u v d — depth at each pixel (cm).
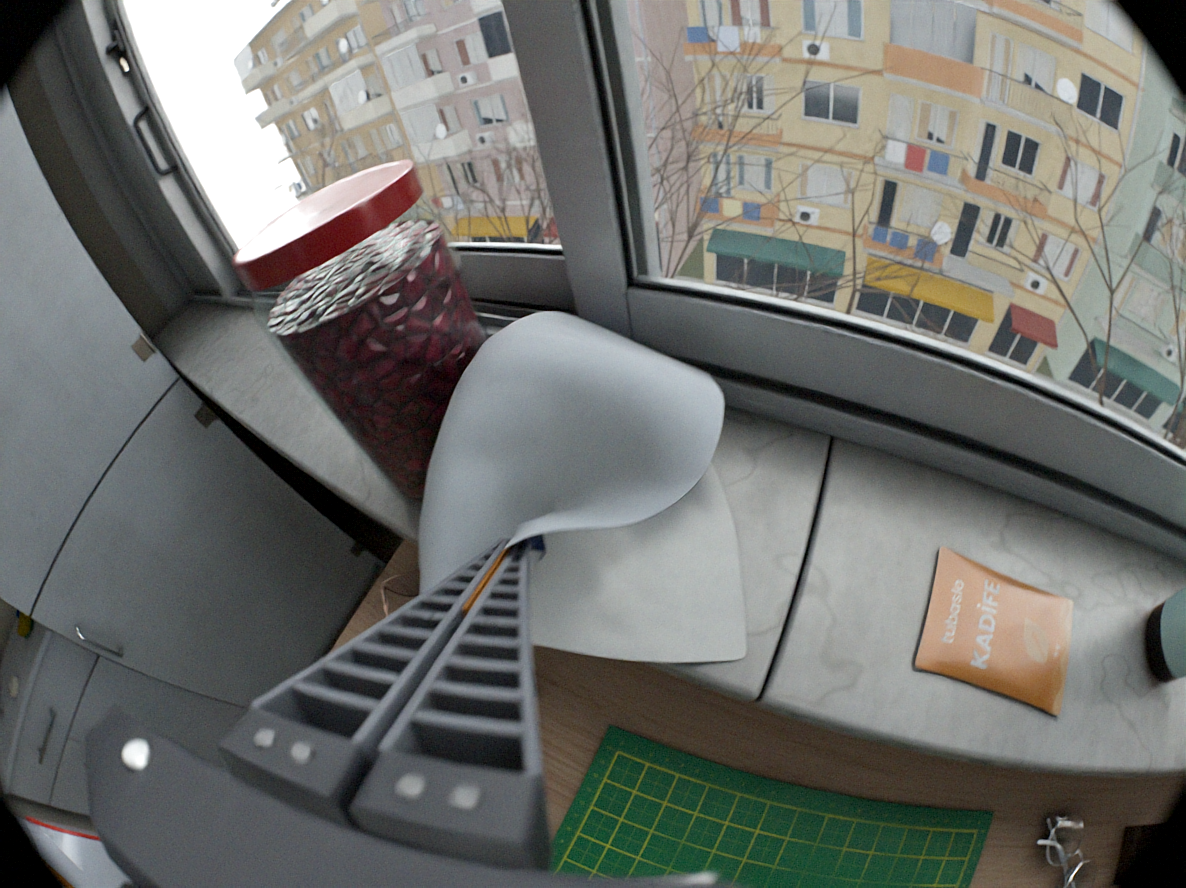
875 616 18.7
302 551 99.3
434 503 15.5
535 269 32.6
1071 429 15.4
